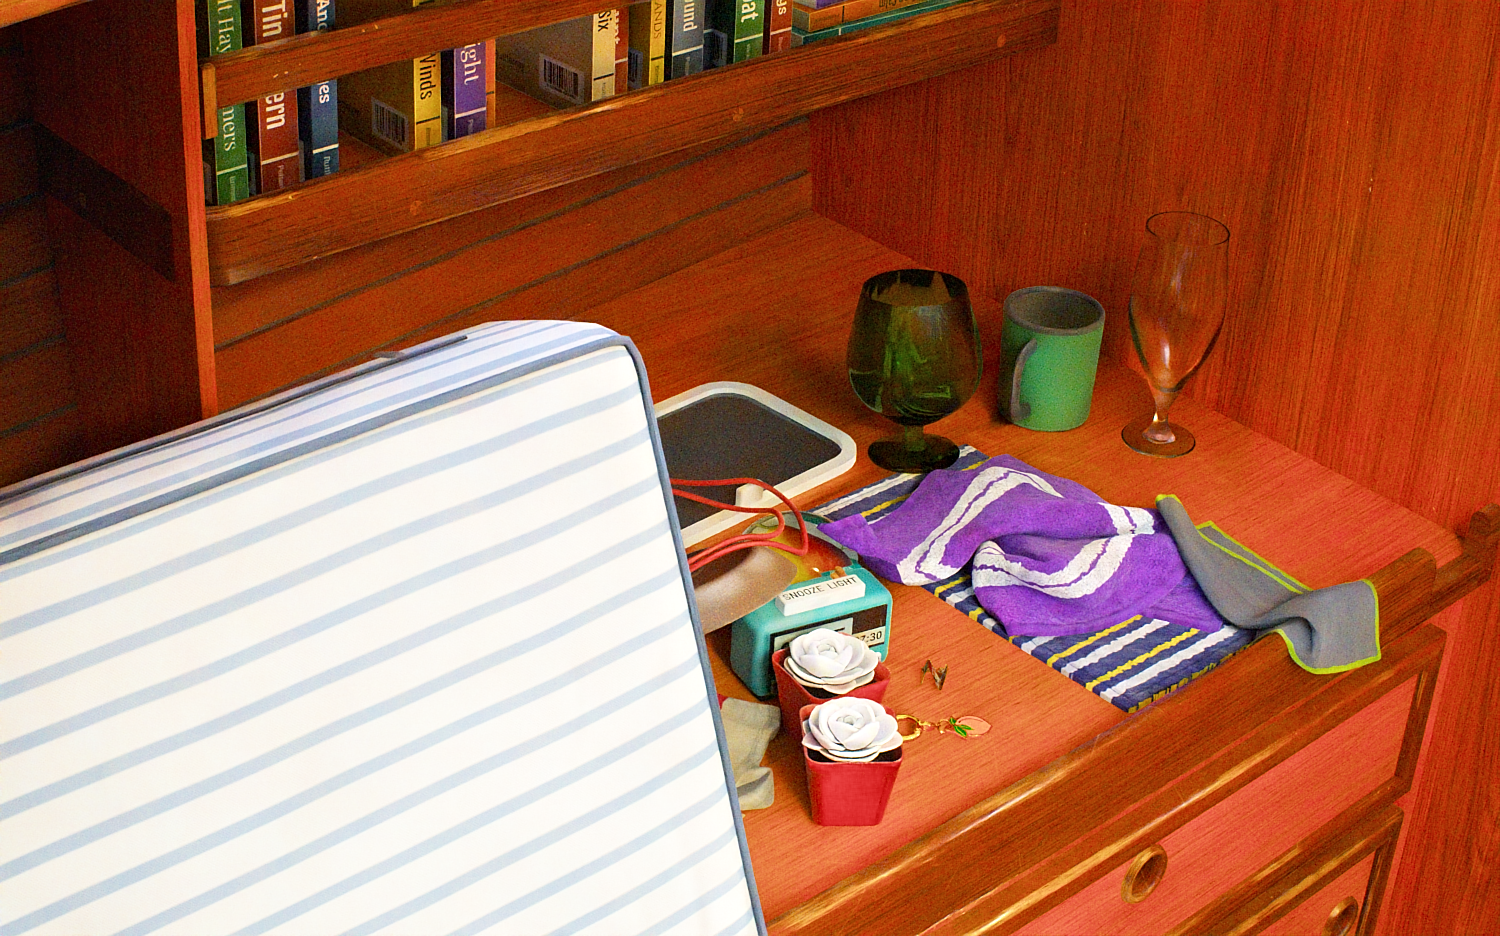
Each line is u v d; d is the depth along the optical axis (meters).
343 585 0.964
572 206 2.006
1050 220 2.010
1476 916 1.868
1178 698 1.502
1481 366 1.713
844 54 1.774
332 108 1.515
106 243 1.538
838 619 1.539
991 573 1.641
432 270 1.894
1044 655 1.602
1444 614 1.773
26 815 0.874
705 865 1.099
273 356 1.790
